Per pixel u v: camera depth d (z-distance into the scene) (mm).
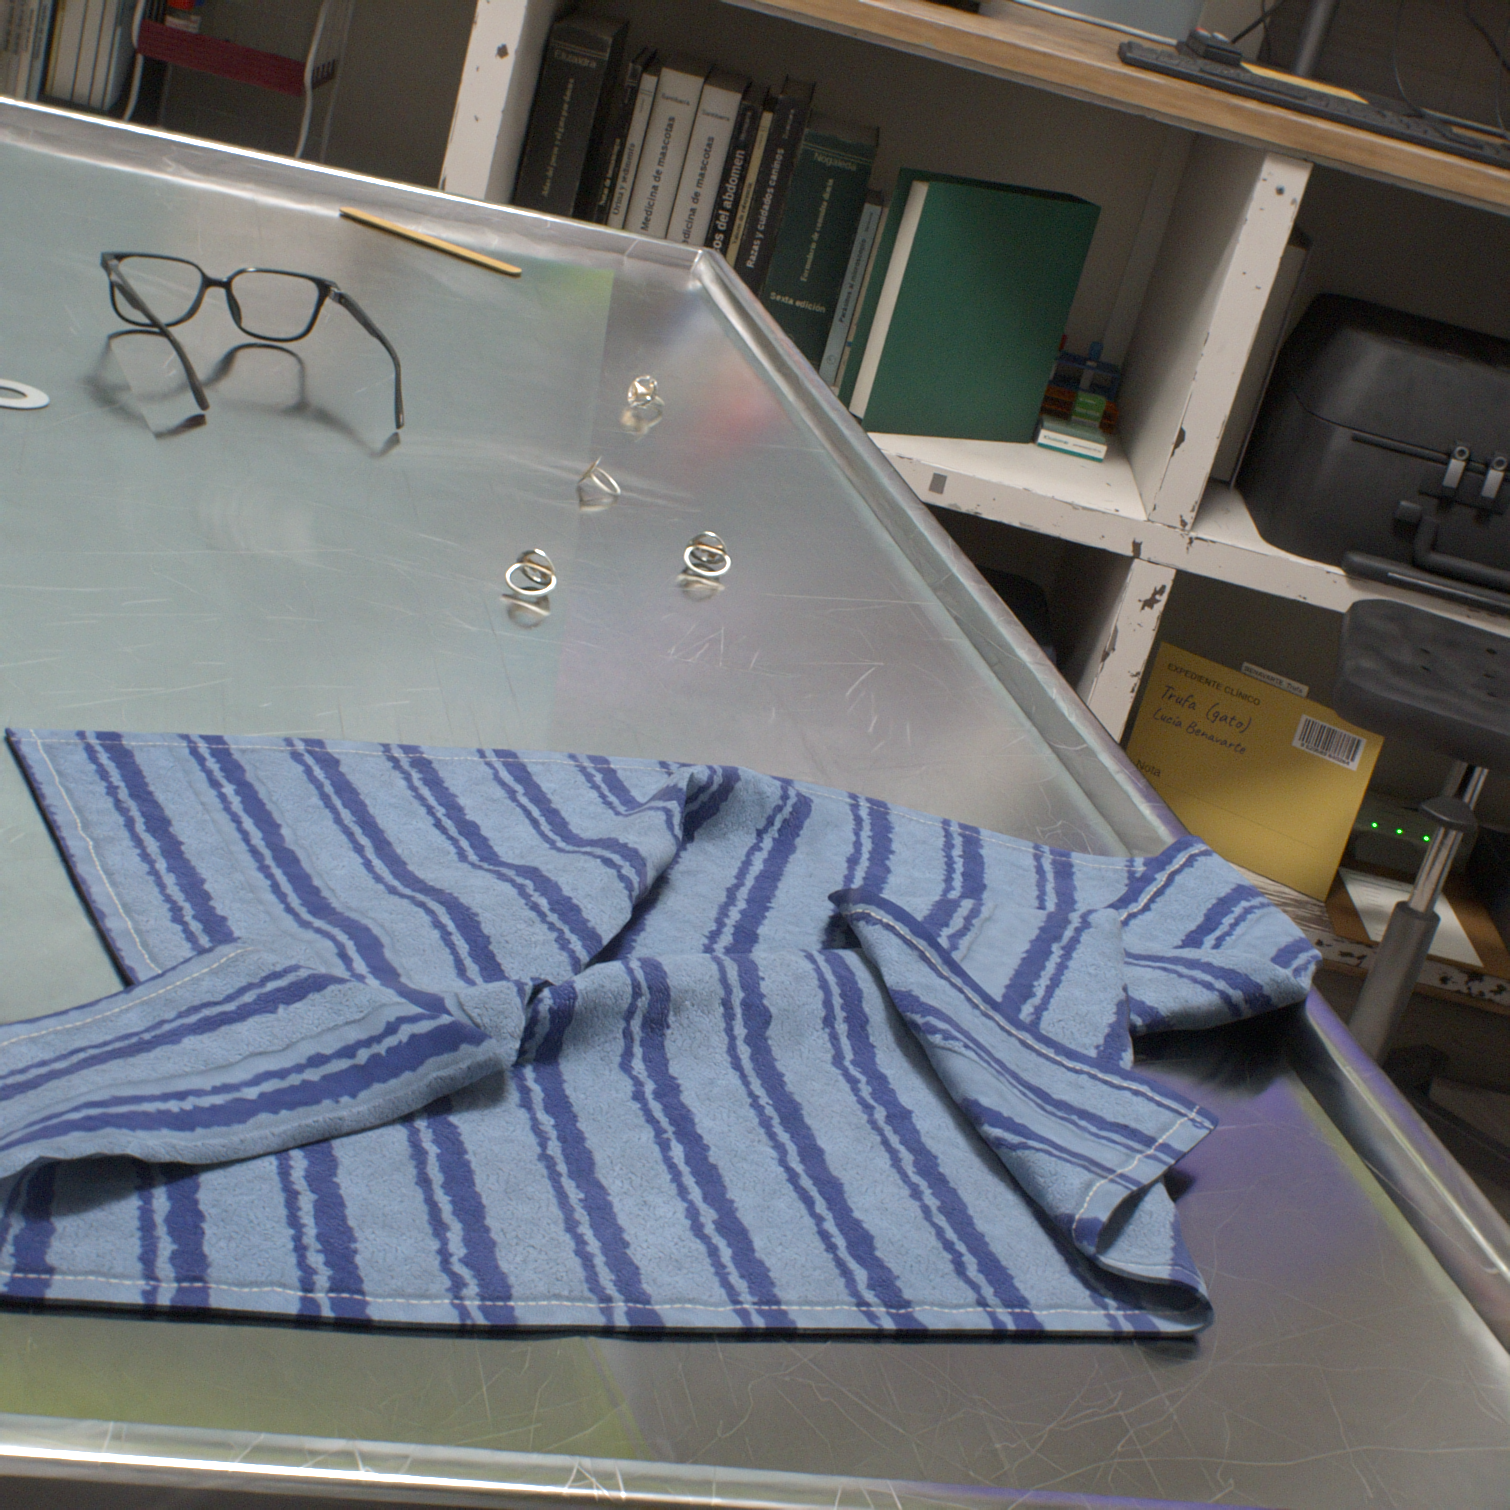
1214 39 3054
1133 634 2948
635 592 1232
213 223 1721
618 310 1791
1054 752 1179
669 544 1318
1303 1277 791
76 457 1205
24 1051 715
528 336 1654
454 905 840
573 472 1392
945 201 2856
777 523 1406
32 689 950
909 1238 745
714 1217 728
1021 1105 816
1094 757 1149
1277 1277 787
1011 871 1026
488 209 1943
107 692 964
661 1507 591
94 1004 745
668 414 1563
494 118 2772
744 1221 730
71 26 3007
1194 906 1014
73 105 3026
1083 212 2980
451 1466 583
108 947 788
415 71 3305
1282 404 3025
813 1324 691
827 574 1343
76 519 1127
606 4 3265
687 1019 818
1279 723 3133
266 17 3289
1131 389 3267
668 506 1381
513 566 1192
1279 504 2928
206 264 1612
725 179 3034
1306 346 3022
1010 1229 765
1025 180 3321
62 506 1138
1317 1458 700
